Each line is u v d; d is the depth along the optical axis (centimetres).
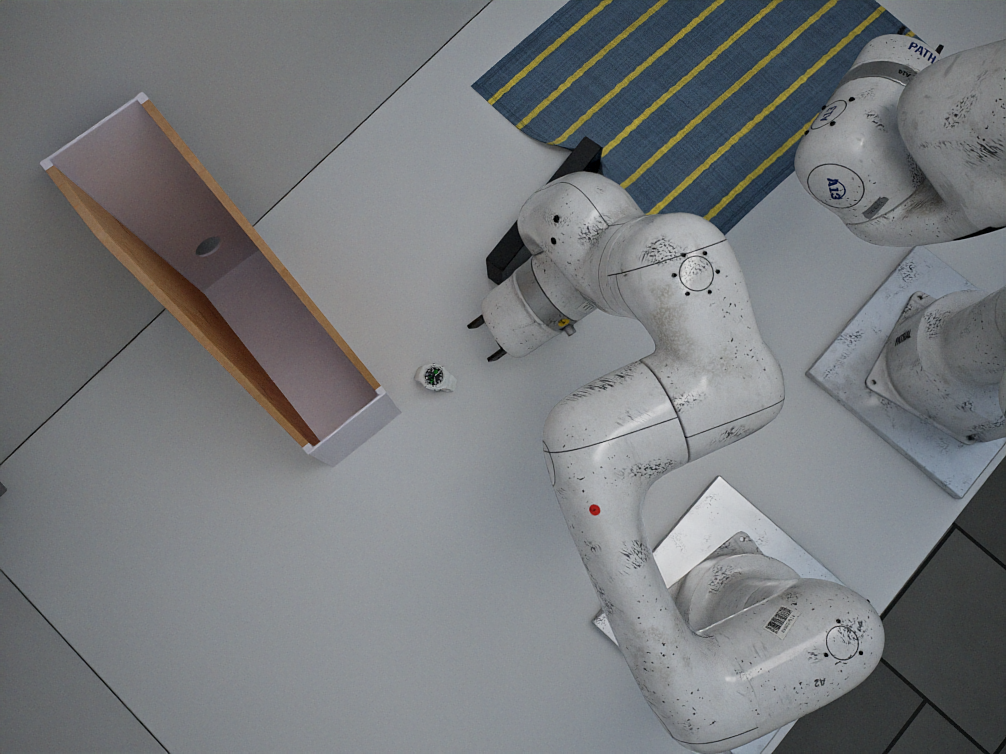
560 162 94.7
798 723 149.4
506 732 80.7
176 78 68.2
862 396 86.9
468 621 83.1
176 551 84.9
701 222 52.4
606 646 82.5
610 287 57.2
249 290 90.7
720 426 52.8
